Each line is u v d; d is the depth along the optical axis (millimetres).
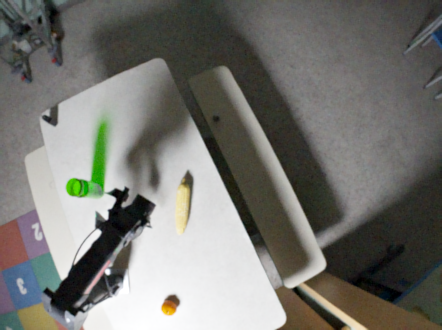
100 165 895
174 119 934
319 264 1078
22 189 1519
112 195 692
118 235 519
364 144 1611
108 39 1771
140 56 1734
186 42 1761
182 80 1691
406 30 1867
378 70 1747
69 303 395
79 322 421
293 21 1825
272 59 1738
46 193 1134
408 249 1451
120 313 782
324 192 1539
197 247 839
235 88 1258
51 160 897
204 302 798
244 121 1220
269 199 1143
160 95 955
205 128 1620
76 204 863
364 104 1677
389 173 1568
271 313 789
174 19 1810
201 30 1787
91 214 857
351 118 1650
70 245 1084
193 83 1261
